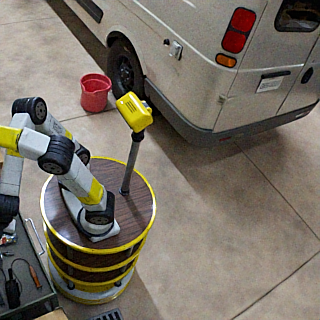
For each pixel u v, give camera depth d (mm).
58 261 1763
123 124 3286
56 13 4677
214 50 2050
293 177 3345
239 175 3175
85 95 3164
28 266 1301
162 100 2689
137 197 1627
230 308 2244
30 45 3921
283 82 2537
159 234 2542
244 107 2498
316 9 2134
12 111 1059
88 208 1210
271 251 2657
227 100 2244
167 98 2648
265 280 2458
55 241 1602
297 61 2418
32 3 4793
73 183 1054
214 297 2280
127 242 1449
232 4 1818
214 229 2687
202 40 2094
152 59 2634
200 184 2983
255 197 3029
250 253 2602
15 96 3219
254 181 3168
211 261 2479
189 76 2308
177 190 2877
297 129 3973
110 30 3064
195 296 2257
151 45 2596
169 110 2654
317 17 2124
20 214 1430
